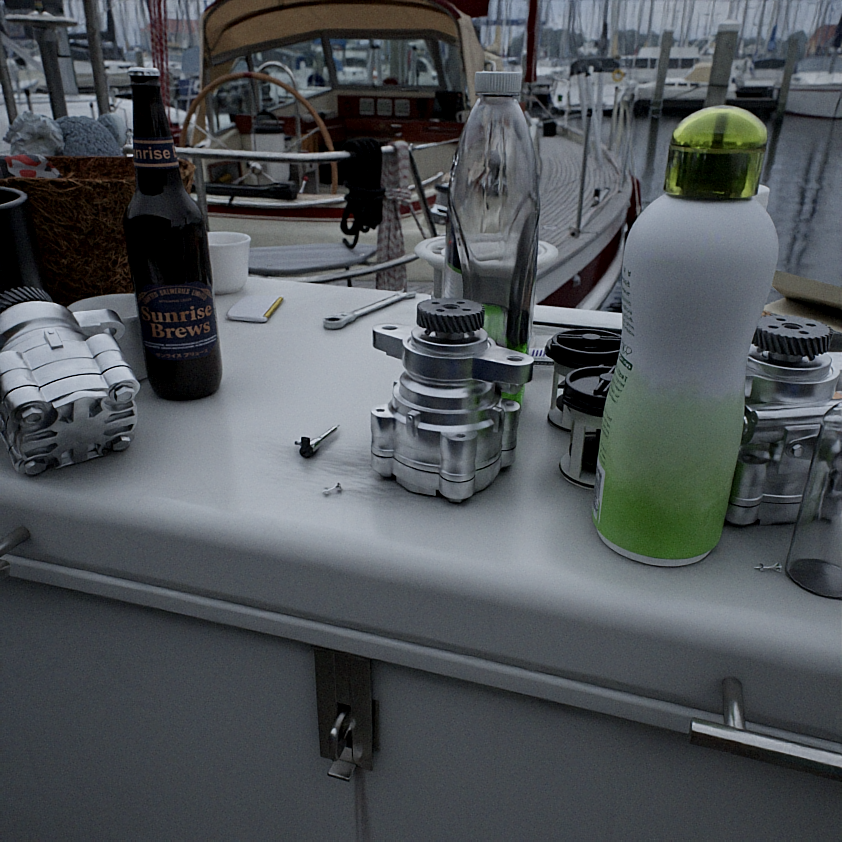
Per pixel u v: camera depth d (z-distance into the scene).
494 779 0.493
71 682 0.587
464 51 4.396
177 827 0.622
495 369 0.453
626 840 0.479
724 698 0.381
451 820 0.521
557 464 0.530
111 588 0.508
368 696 0.487
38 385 0.470
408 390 0.474
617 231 4.986
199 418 0.591
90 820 0.656
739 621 0.387
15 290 0.523
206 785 0.588
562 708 0.453
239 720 0.547
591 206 5.013
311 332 0.783
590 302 4.380
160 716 0.572
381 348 0.498
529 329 0.548
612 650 0.407
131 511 0.480
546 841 0.501
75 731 0.611
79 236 0.649
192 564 0.477
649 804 0.462
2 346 0.502
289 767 0.551
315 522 0.460
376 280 2.354
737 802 0.441
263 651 0.511
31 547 0.515
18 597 0.565
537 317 0.838
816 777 0.418
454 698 0.476
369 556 0.438
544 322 0.798
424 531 0.452
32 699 0.611
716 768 0.436
